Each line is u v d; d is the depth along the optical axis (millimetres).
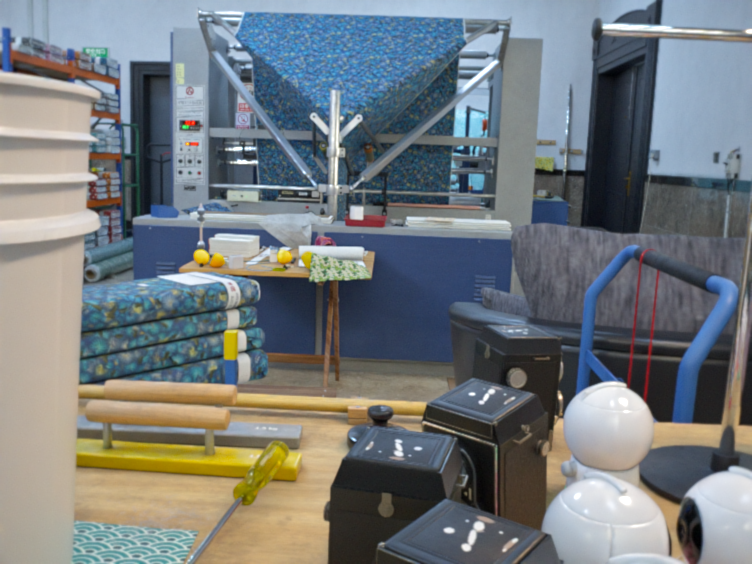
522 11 9065
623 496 463
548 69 9169
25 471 481
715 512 478
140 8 9241
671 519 690
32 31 9311
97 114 7000
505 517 577
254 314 2183
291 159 4332
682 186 6042
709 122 5584
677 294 1819
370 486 468
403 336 3836
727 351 1660
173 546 611
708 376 1683
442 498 457
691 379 1074
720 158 5362
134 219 3804
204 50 5305
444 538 375
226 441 825
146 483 727
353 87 4380
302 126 5512
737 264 1834
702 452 835
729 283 1108
